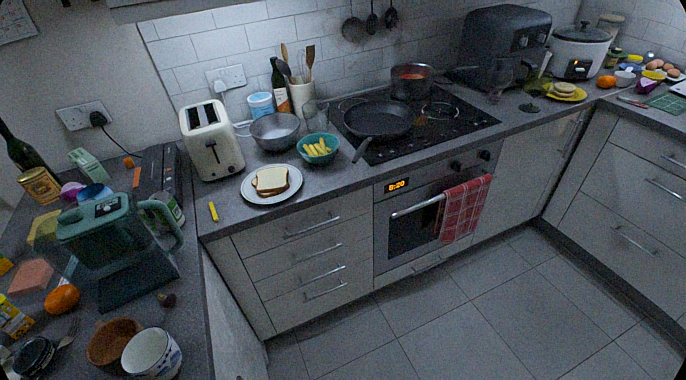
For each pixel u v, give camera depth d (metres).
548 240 1.851
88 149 1.185
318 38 1.287
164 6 0.780
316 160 1.037
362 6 1.283
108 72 1.069
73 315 0.711
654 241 1.290
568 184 1.580
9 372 0.605
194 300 0.719
